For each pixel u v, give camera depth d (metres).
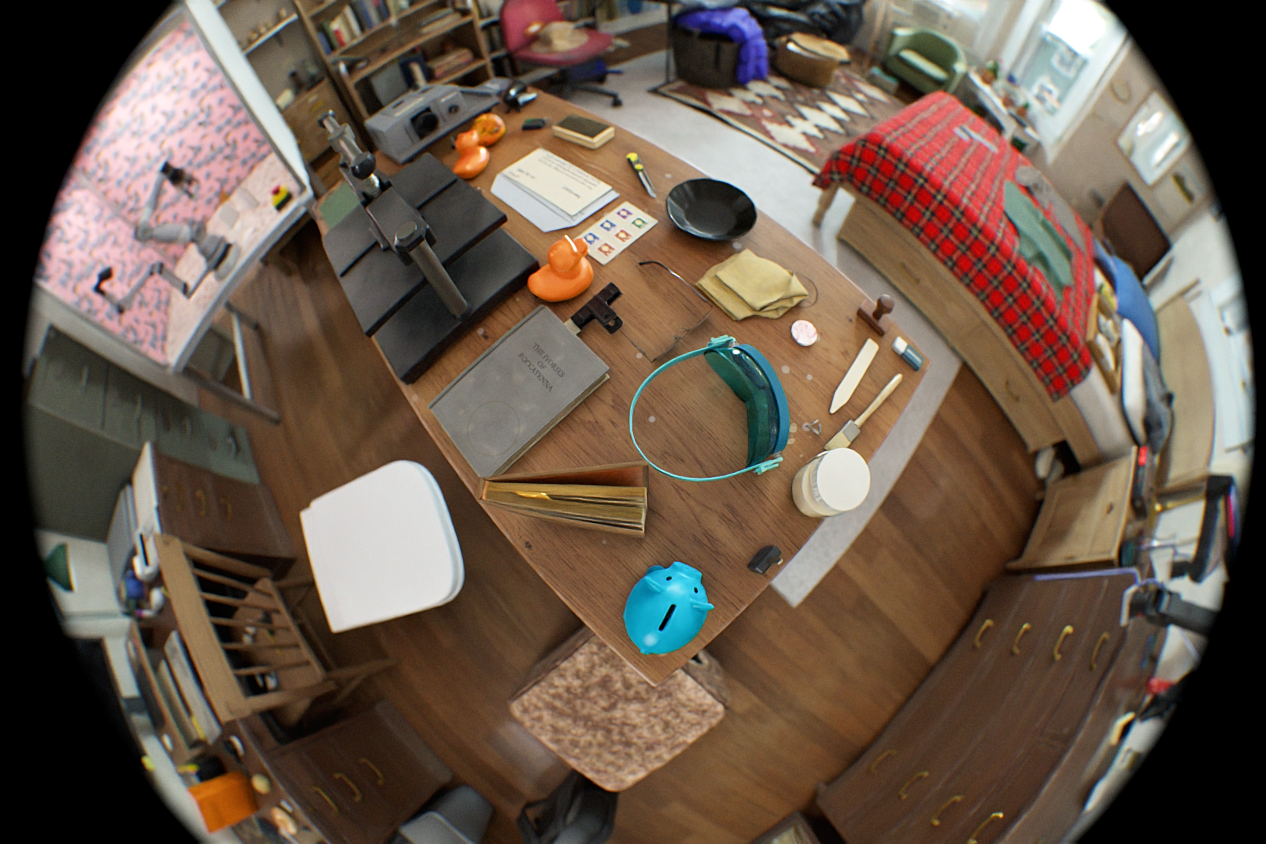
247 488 1.157
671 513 0.520
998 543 1.181
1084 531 0.746
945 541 1.211
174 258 0.878
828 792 0.831
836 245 1.605
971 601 1.120
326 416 1.424
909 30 1.738
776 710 1.067
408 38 1.175
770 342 0.588
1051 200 1.084
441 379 0.583
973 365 1.369
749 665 1.130
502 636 1.176
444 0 1.268
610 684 0.768
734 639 1.162
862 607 1.166
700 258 0.635
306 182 0.867
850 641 1.129
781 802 0.918
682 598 0.410
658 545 0.508
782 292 0.592
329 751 0.615
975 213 0.984
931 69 1.790
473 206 0.523
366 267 0.502
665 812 0.934
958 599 1.131
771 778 0.966
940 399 1.379
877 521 1.257
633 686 0.766
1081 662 0.397
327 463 1.362
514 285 0.599
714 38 1.668
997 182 1.069
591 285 0.623
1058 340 0.891
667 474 0.495
